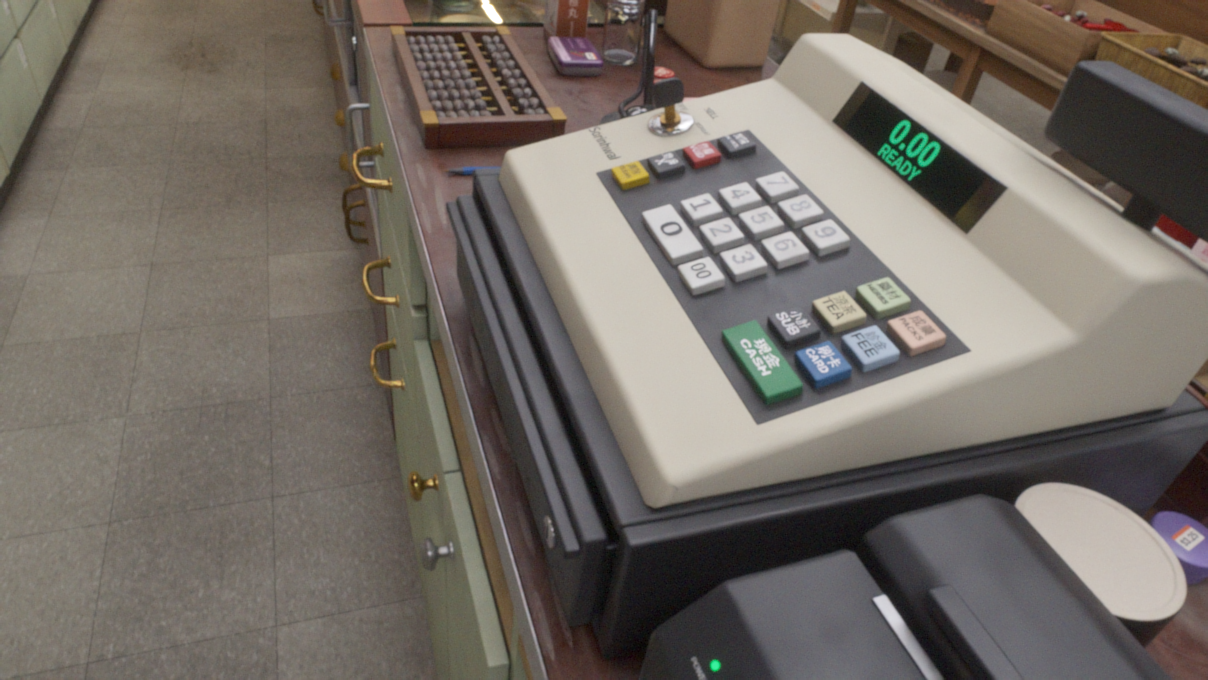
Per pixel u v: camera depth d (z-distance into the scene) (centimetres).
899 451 40.2
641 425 38.5
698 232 48.7
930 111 50.4
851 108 54.4
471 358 60.1
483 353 56.8
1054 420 43.2
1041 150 355.1
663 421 38.4
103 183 249.6
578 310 45.6
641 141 57.5
